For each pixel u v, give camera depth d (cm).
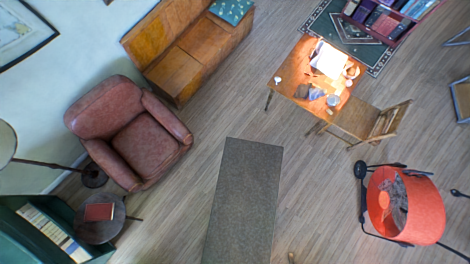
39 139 230.8
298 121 312.7
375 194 277.4
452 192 290.1
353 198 287.3
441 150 303.9
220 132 307.8
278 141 305.2
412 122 313.3
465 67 333.4
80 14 189.4
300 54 254.7
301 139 306.1
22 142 220.6
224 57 324.5
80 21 192.3
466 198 289.8
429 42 344.1
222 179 248.0
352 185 291.3
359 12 331.5
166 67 281.9
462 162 300.4
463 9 355.6
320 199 286.6
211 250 230.3
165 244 272.2
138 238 273.7
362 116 266.2
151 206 282.9
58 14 178.8
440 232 215.2
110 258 268.5
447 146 305.3
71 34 192.9
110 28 216.1
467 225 282.6
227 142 258.7
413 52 340.3
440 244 270.4
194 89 308.4
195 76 288.6
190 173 293.4
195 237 274.2
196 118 312.7
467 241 278.7
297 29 349.7
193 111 315.3
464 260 274.1
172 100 288.8
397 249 273.8
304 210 283.0
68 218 267.2
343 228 278.3
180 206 283.0
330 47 256.9
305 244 273.4
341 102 240.2
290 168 296.0
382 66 334.2
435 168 298.0
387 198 240.6
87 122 225.9
